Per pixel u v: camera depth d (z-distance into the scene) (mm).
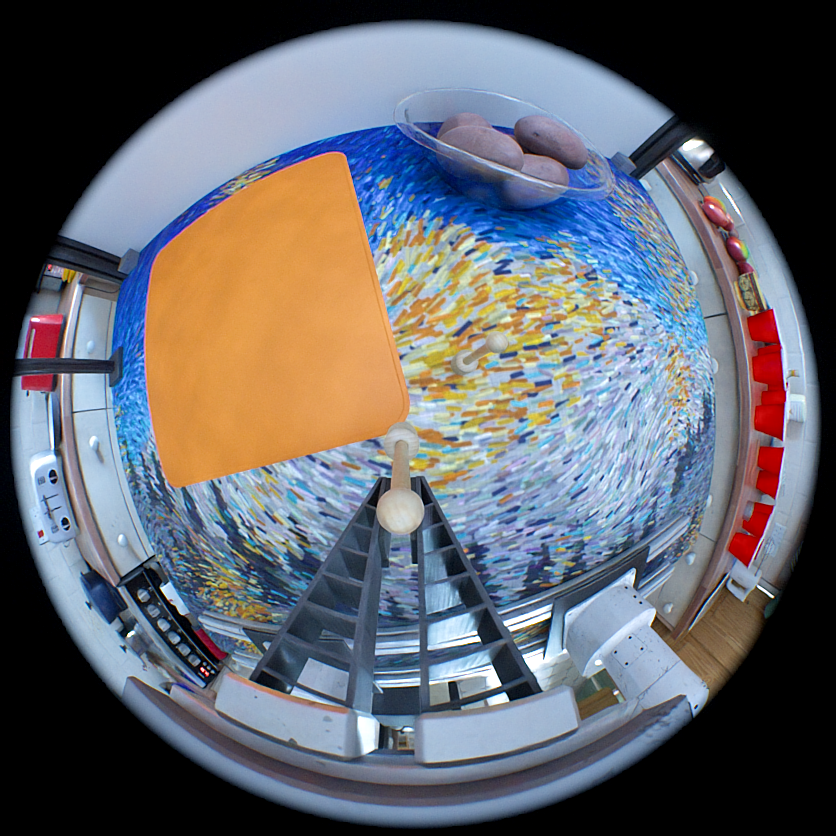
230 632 240
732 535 210
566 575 262
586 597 228
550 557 257
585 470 245
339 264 216
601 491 249
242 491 241
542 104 106
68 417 170
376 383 230
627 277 220
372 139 192
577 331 229
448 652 274
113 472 349
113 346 210
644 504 255
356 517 72
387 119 172
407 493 60
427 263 220
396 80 88
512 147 110
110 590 215
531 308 226
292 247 212
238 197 195
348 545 66
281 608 260
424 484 89
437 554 59
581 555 259
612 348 231
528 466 243
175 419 228
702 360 234
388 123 182
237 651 269
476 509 247
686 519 232
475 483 244
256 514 244
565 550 257
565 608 228
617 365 233
